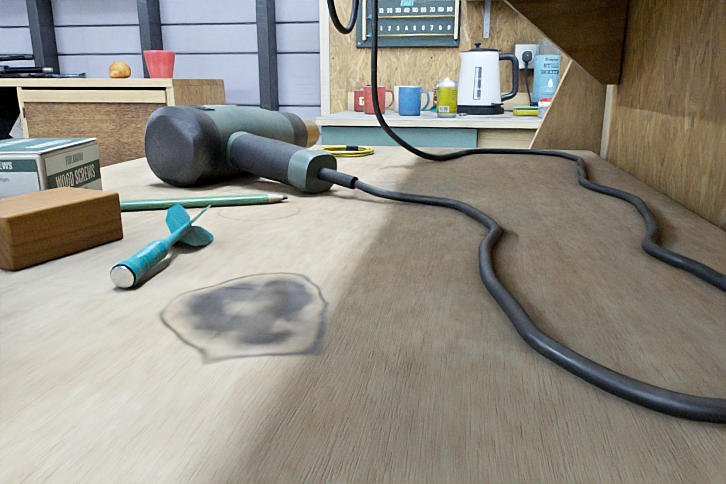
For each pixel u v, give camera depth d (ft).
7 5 8.618
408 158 2.467
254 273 1.002
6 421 0.568
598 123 2.720
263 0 7.637
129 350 0.717
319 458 0.513
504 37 7.245
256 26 8.064
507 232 1.273
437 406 0.595
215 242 1.193
